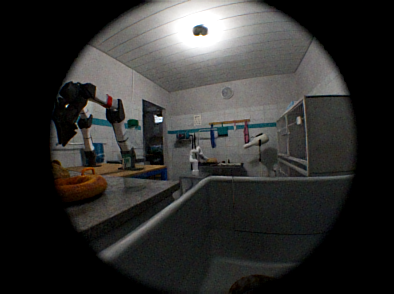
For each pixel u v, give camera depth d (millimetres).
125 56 2067
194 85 3412
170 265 241
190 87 3520
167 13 1354
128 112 2402
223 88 3250
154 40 1792
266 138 2560
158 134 6988
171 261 245
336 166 979
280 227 439
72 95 430
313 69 1903
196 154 3514
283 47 1971
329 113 997
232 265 465
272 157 2941
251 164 3084
